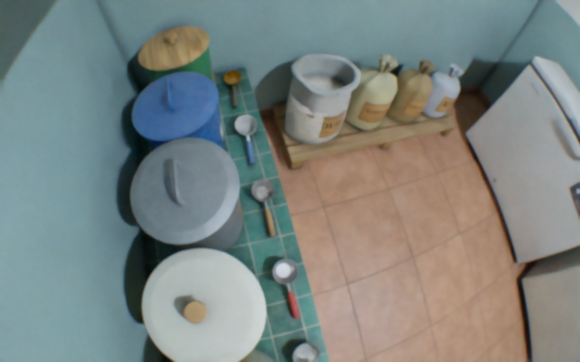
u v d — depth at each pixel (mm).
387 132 1308
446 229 1164
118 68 802
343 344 958
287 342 638
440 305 988
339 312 1027
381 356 912
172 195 510
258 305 437
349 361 918
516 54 1075
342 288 1076
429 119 1355
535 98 737
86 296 393
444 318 954
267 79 1210
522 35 946
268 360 555
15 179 278
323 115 1050
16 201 273
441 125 1336
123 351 438
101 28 654
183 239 482
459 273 1049
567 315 471
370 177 1314
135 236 726
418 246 1137
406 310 1001
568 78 634
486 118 1154
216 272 460
